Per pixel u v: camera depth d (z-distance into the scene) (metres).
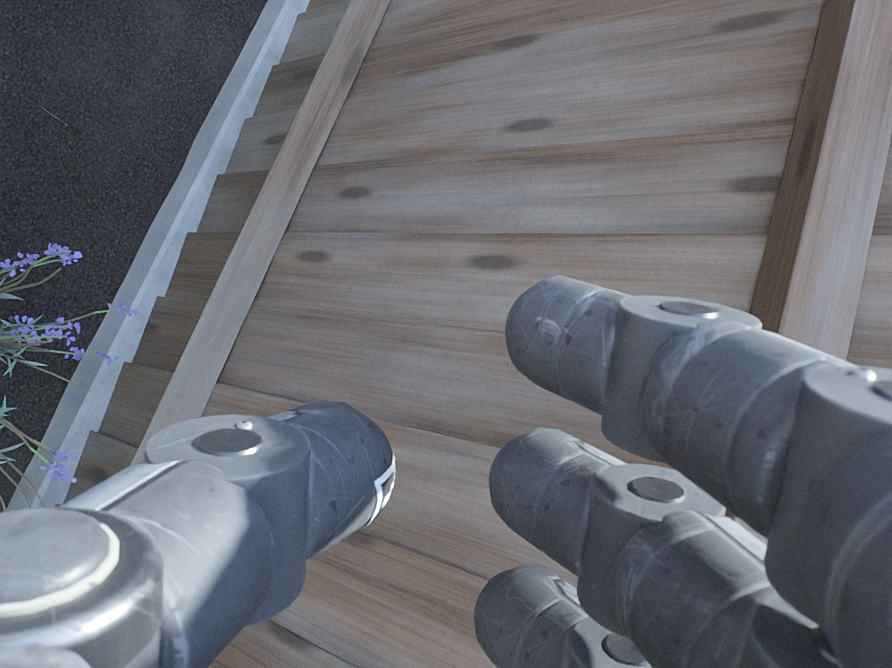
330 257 0.881
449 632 0.585
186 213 1.100
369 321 0.790
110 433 1.002
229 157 1.147
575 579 0.550
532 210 0.736
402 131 0.915
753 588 0.097
